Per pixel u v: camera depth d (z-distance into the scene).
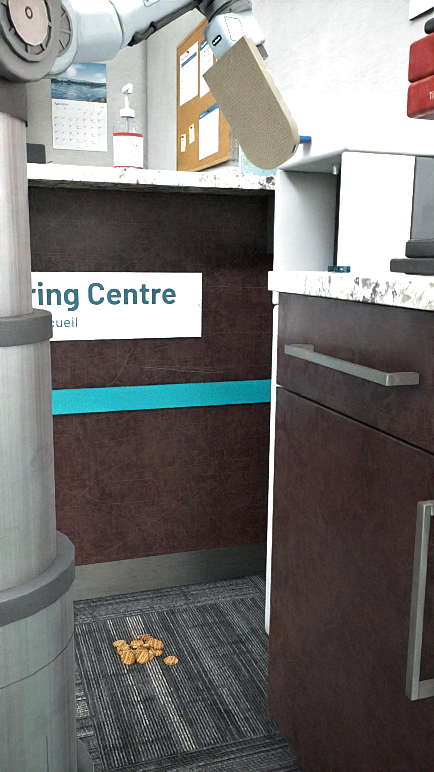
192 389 1.791
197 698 1.419
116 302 1.687
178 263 1.726
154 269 1.709
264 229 1.783
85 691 1.437
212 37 0.992
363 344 0.856
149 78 3.890
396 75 1.665
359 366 0.791
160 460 1.803
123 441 1.762
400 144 1.229
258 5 2.417
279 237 1.491
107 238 1.660
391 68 1.683
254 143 1.022
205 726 1.335
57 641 0.454
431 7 1.512
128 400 1.741
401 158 1.235
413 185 1.254
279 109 0.970
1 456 0.411
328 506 0.964
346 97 1.190
